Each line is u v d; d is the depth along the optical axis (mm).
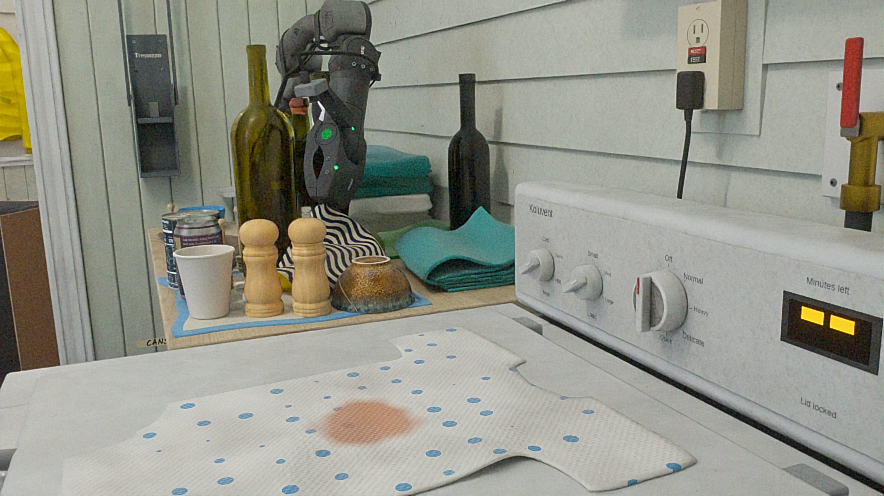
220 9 2251
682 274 687
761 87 810
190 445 560
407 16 1780
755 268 604
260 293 1018
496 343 770
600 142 1100
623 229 764
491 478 505
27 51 2064
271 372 713
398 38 1843
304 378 688
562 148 1211
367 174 1601
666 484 491
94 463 534
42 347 2889
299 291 1016
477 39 1452
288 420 601
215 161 2320
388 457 535
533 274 911
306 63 1446
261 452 545
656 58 966
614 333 797
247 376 704
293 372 712
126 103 2198
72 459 541
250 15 2285
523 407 609
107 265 2254
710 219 666
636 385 718
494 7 1364
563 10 1166
